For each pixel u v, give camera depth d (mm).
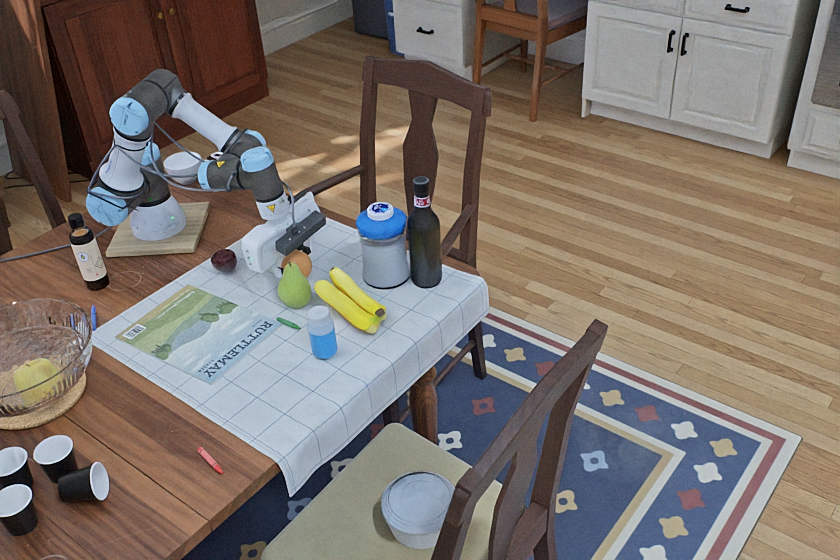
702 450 2374
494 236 3311
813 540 2126
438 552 1219
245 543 2200
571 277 3069
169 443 1467
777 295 2924
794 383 2575
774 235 3218
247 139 1773
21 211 3658
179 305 1775
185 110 1743
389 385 1616
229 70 4214
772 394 2543
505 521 1405
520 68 4638
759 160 3686
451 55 4407
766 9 3303
